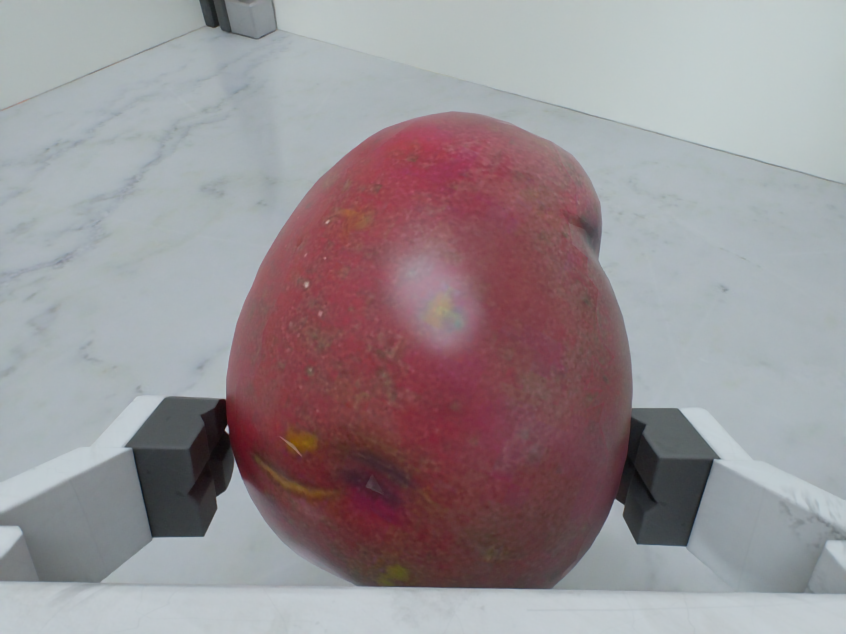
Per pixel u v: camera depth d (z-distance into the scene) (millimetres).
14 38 356
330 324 71
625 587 168
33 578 63
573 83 365
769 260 273
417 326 68
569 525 72
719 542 82
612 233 286
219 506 184
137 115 365
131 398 212
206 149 337
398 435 67
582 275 75
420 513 68
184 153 333
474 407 66
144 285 255
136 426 83
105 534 78
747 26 295
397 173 77
